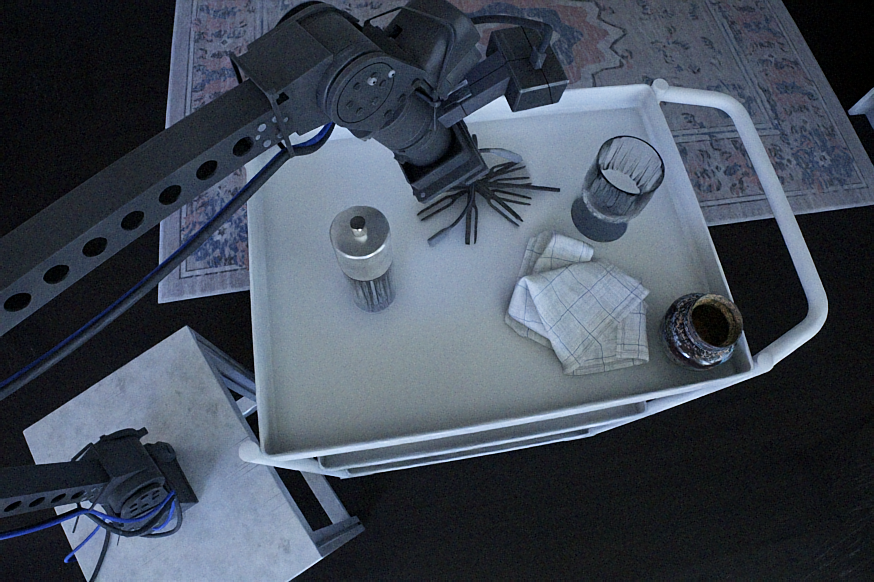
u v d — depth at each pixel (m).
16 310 0.292
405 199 0.701
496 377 0.623
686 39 1.862
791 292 1.526
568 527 1.299
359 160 0.721
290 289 0.656
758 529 1.294
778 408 1.405
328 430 0.599
